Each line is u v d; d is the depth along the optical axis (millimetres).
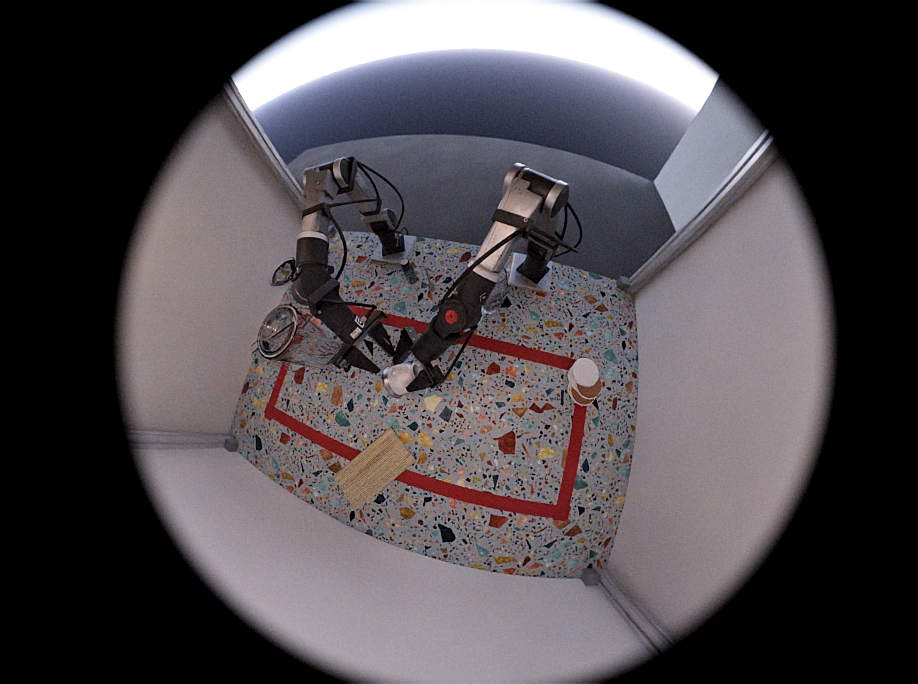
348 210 1893
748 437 192
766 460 147
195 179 225
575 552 398
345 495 450
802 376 121
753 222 205
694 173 1440
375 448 488
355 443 500
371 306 394
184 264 280
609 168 2288
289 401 531
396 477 474
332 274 688
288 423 508
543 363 576
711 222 312
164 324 255
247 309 521
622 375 561
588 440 503
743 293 244
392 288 660
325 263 306
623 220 1851
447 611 244
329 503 439
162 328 250
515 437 511
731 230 263
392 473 469
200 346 372
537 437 510
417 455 495
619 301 647
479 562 398
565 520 432
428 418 527
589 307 637
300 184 2240
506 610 263
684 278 417
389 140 2568
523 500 456
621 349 589
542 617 244
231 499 277
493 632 205
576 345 593
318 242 285
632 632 167
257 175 394
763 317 200
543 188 253
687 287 405
